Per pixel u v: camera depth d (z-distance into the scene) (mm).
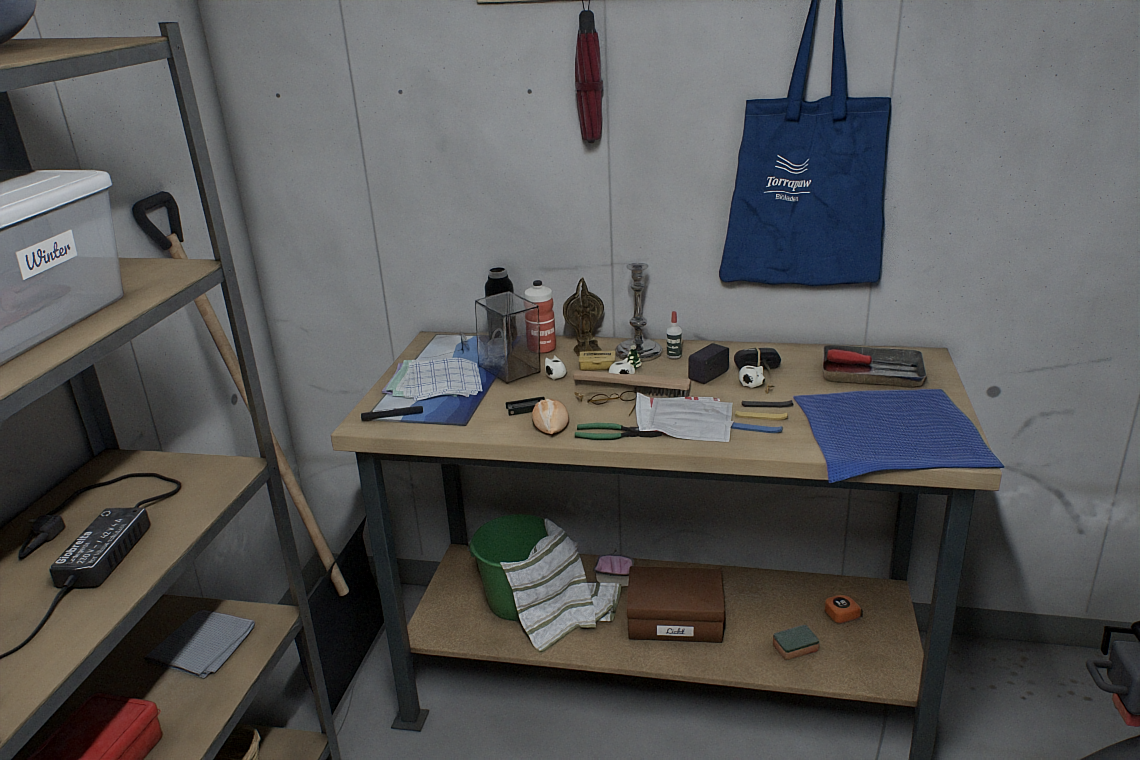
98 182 1394
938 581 1877
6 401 1178
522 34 2076
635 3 2002
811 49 1976
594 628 2331
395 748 2292
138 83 1992
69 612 1433
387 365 2534
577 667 2224
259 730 2187
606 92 2096
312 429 2680
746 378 2047
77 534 1626
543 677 2484
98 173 1414
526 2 2045
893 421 1882
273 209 2390
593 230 2247
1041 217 2037
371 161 2280
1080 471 2281
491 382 2141
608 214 2222
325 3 2132
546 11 2045
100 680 1832
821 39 1963
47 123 1746
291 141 2298
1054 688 2374
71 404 1832
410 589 2852
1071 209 2018
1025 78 1924
